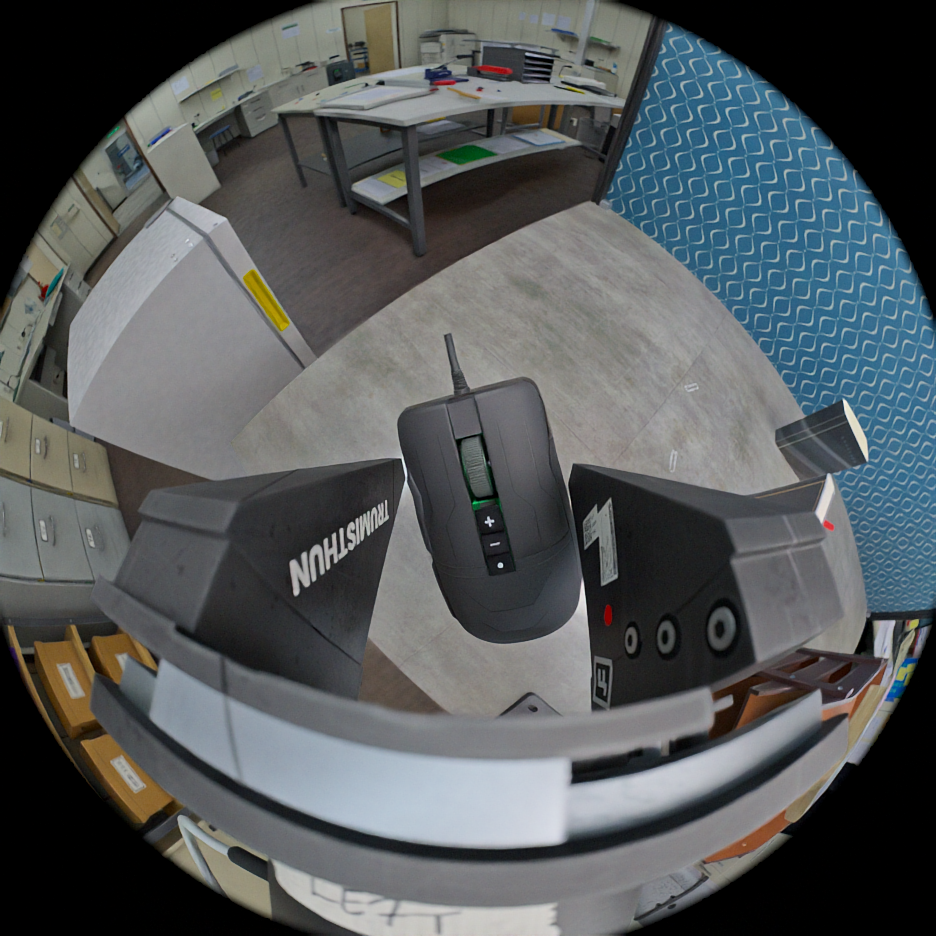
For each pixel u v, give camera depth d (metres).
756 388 0.419
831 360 0.290
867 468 0.285
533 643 0.337
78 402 0.258
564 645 0.337
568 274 0.442
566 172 1.570
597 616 0.081
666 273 0.459
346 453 0.375
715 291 0.450
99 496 0.890
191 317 0.414
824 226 0.144
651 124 0.254
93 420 0.305
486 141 1.373
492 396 0.103
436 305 0.420
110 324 0.289
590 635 0.084
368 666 0.978
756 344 0.441
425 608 0.343
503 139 1.385
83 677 0.356
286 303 1.262
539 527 0.108
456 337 0.410
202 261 0.353
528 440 0.105
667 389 0.406
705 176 0.274
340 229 1.373
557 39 1.236
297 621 0.052
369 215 1.398
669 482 0.070
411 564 0.353
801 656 0.279
